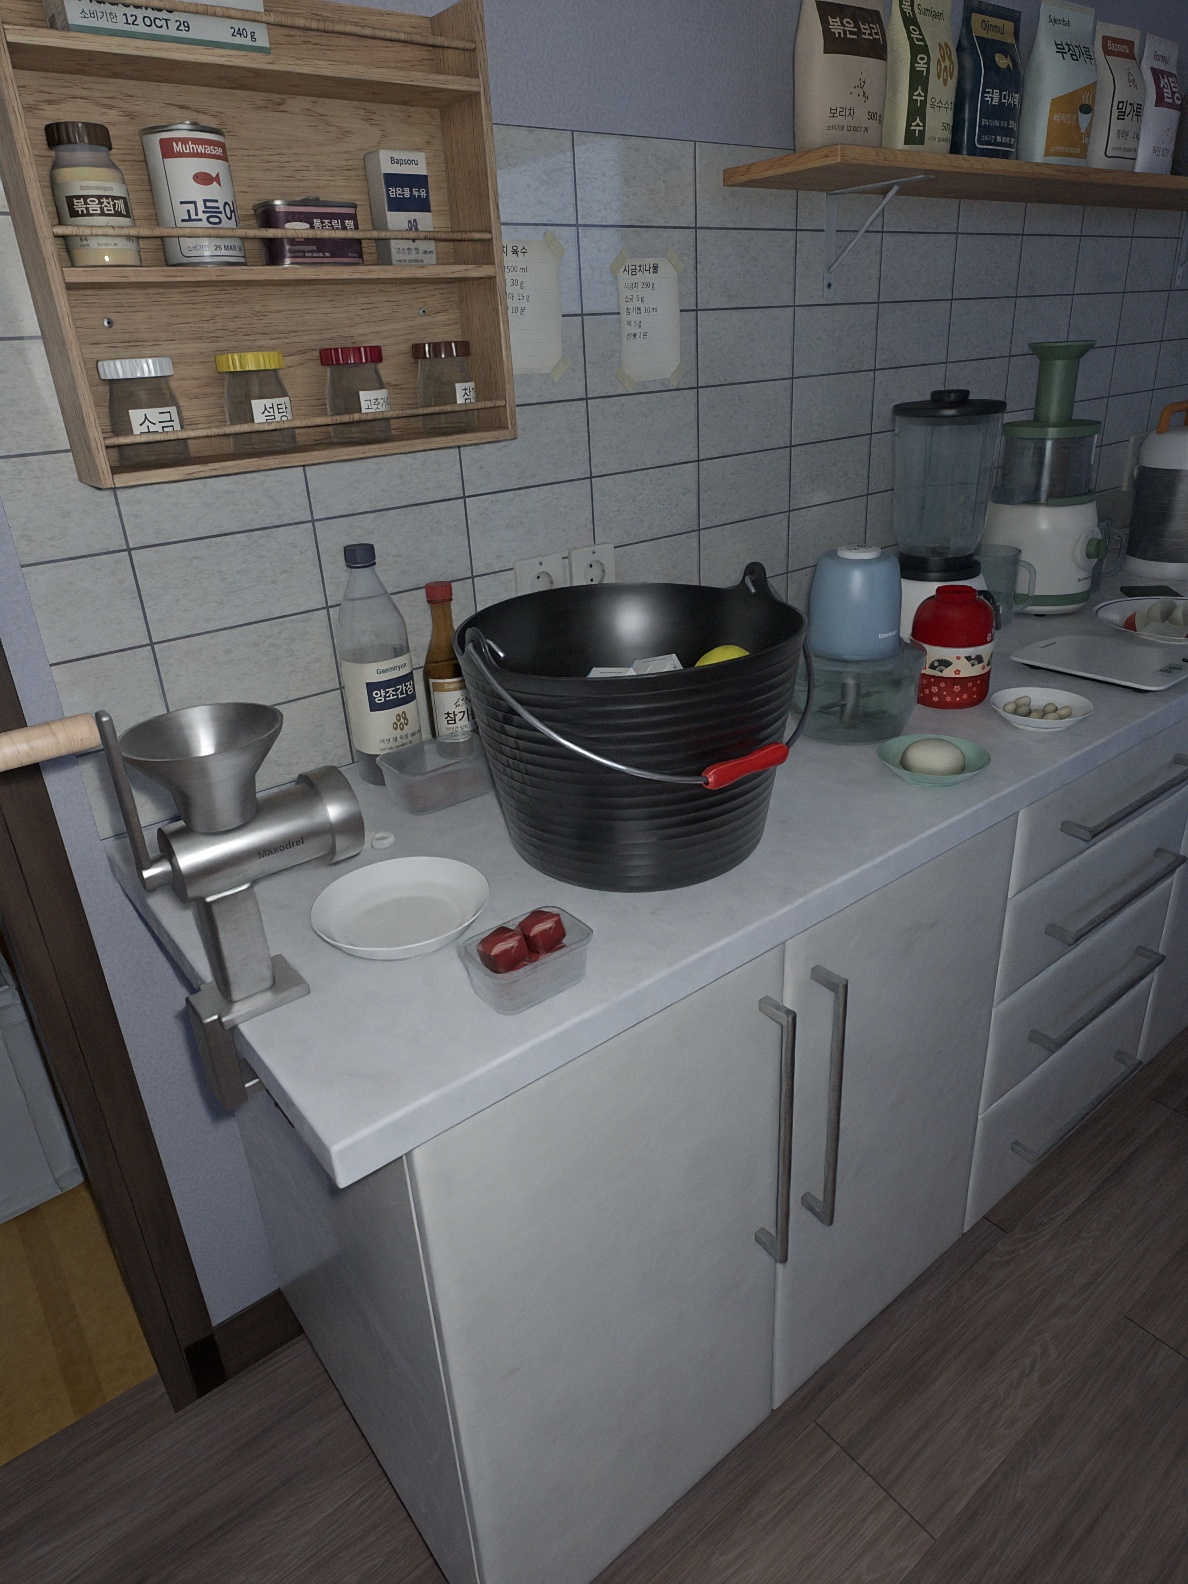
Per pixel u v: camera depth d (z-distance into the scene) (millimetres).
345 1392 1232
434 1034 748
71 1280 1573
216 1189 1306
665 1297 976
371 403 1048
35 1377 1425
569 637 1084
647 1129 877
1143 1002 1614
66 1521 1245
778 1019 910
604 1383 954
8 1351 1465
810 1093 1035
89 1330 1490
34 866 1043
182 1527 1232
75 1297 1544
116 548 1006
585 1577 1039
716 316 1396
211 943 758
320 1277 1137
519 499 1284
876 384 1645
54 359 902
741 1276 1058
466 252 1112
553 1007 770
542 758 854
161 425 930
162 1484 1280
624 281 1284
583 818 872
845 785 1112
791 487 1591
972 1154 1358
